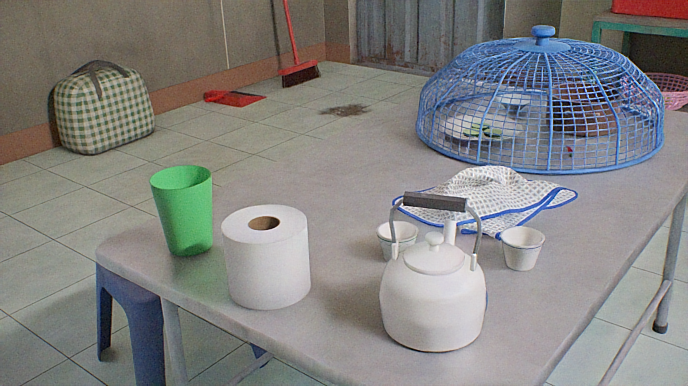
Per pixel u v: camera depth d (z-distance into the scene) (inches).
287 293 34.00
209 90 140.23
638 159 49.04
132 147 115.41
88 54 117.19
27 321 69.58
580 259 37.39
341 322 32.87
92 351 64.65
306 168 50.74
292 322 33.02
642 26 100.87
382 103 132.88
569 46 53.35
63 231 87.76
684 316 66.24
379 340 31.48
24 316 70.42
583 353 61.72
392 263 31.38
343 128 120.29
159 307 53.88
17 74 108.48
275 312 33.84
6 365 63.20
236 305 34.53
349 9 156.64
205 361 62.66
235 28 141.55
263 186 48.01
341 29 159.98
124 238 41.62
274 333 32.26
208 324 67.94
